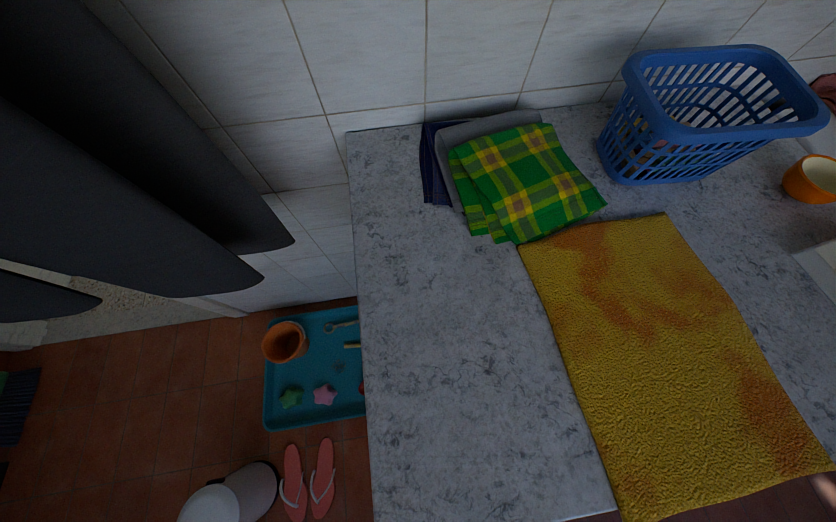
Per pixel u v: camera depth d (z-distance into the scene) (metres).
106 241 0.209
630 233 0.349
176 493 0.960
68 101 0.193
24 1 0.152
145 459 0.997
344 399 1.065
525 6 0.310
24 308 0.299
